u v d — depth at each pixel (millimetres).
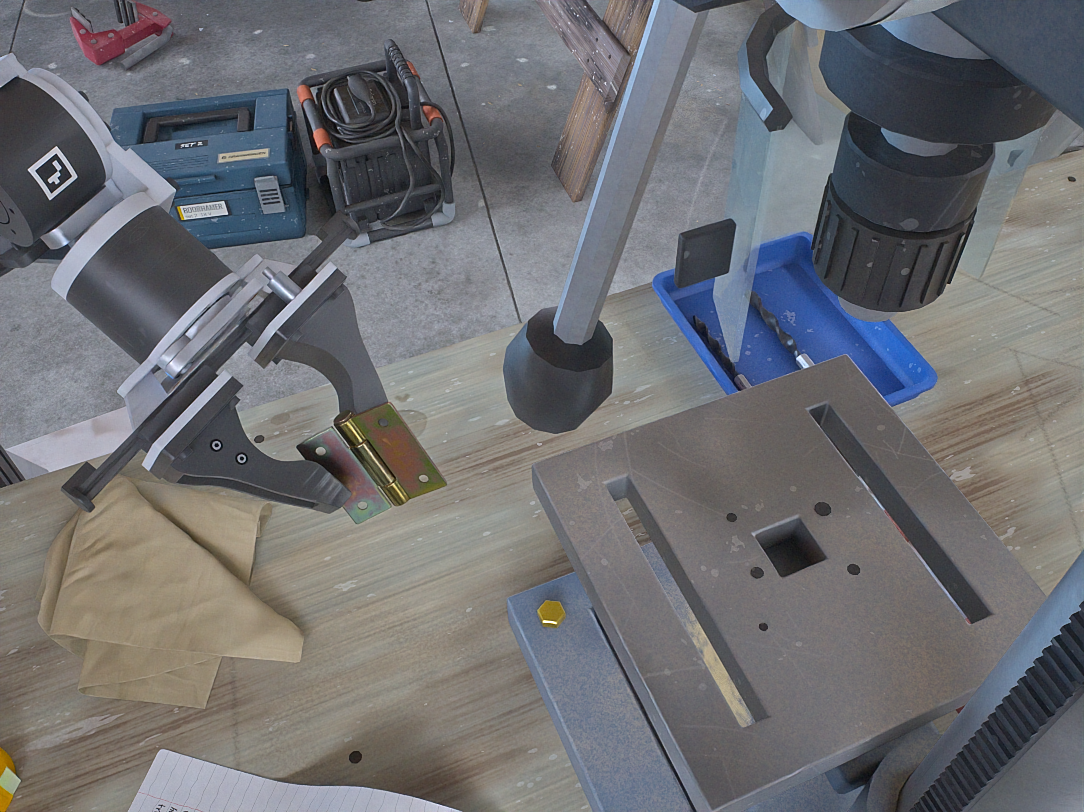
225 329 440
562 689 596
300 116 2514
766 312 826
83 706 626
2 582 686
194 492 711
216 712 623
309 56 2698
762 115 251
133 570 675
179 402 405
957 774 307
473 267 2136
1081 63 153
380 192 2133
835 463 474
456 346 822
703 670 408
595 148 2175
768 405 498
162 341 399
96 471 389
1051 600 263
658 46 177
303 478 421
